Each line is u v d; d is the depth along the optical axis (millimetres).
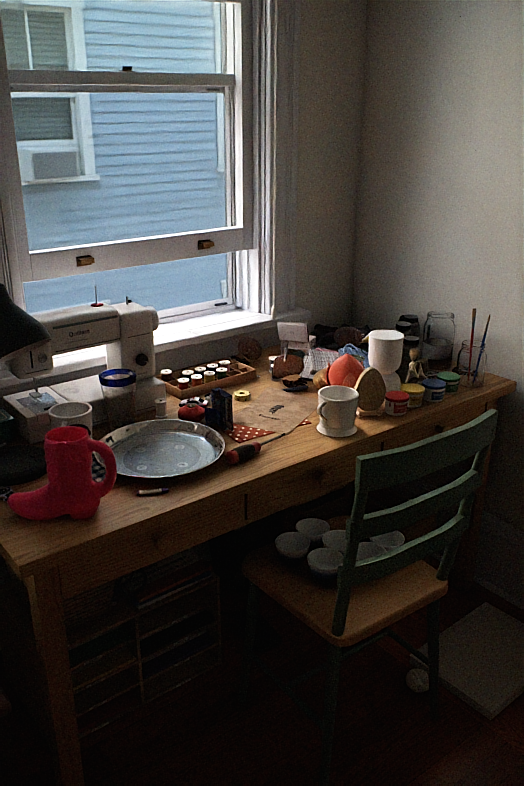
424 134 2256
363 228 2552
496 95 2033
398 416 1925
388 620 1629
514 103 1996
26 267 1946
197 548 2550
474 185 2156
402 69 2266
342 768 1788
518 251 2091
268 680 2056
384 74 2325
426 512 1502
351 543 1433
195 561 2014
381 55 2317
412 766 1793
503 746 1849
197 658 2123
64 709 1521
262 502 1705
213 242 2254
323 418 1792
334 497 2850
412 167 2322
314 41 2237
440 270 2328
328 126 2369
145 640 1965
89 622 1830
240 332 2312
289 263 2419
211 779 1758
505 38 1974
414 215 2360
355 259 2618
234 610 2335
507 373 2216
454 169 2199
